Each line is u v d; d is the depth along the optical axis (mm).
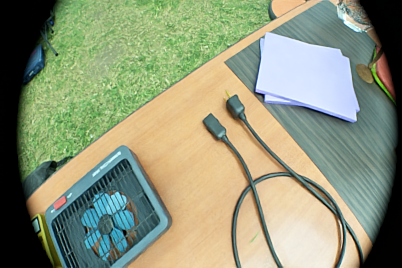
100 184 282
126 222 265
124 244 250
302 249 262
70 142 1147
